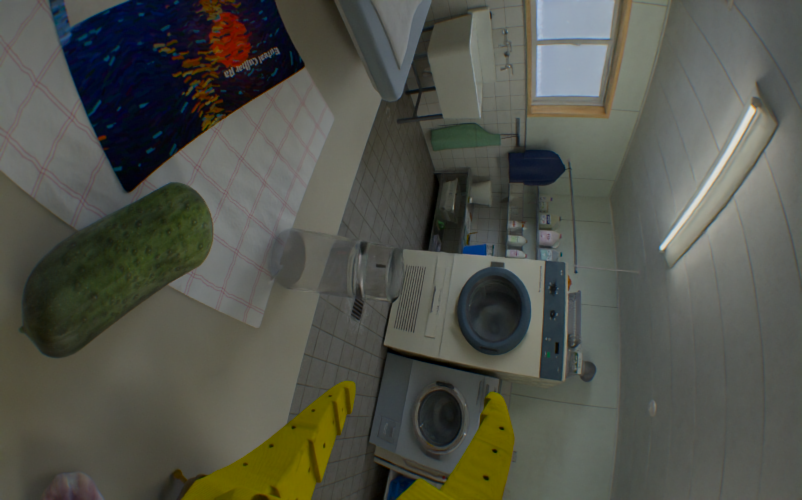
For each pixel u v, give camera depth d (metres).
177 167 0.170
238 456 0.226
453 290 2.274
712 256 0.974
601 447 2.009
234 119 0.214
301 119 0.294
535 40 1.910
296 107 0.285
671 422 1.171
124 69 0.119
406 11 0.368
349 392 0.104
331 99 0.342
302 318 0.318
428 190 3.331
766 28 0.348
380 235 2.238
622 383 2.077
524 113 2.424
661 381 1.398
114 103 0.117
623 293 2.320
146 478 0.136
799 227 0.346
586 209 2.953
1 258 0.052
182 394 0.177
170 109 0.158
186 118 0.171
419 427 2.017
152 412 0.151
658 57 1.423
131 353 0.140
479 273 2.195
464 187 3.647
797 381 0.285
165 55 0.145
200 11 0.163
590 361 2.358
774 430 0.352
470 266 2.297
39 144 0.072
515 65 2.062
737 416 0.606
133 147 0.136
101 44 0.099
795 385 0.292
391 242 2.438
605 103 2.051
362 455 2.109
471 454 0.068
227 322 0.222
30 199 0.071
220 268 0.214
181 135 0.170
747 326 0.647
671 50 1.222
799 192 0.336
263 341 0.263
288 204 0.288
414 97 2.668
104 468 0.106
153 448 0.147
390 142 2.308
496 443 0.071
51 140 0.080
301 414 0.085
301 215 0.309
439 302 2.278
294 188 0.294
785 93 0.337
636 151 2.038
